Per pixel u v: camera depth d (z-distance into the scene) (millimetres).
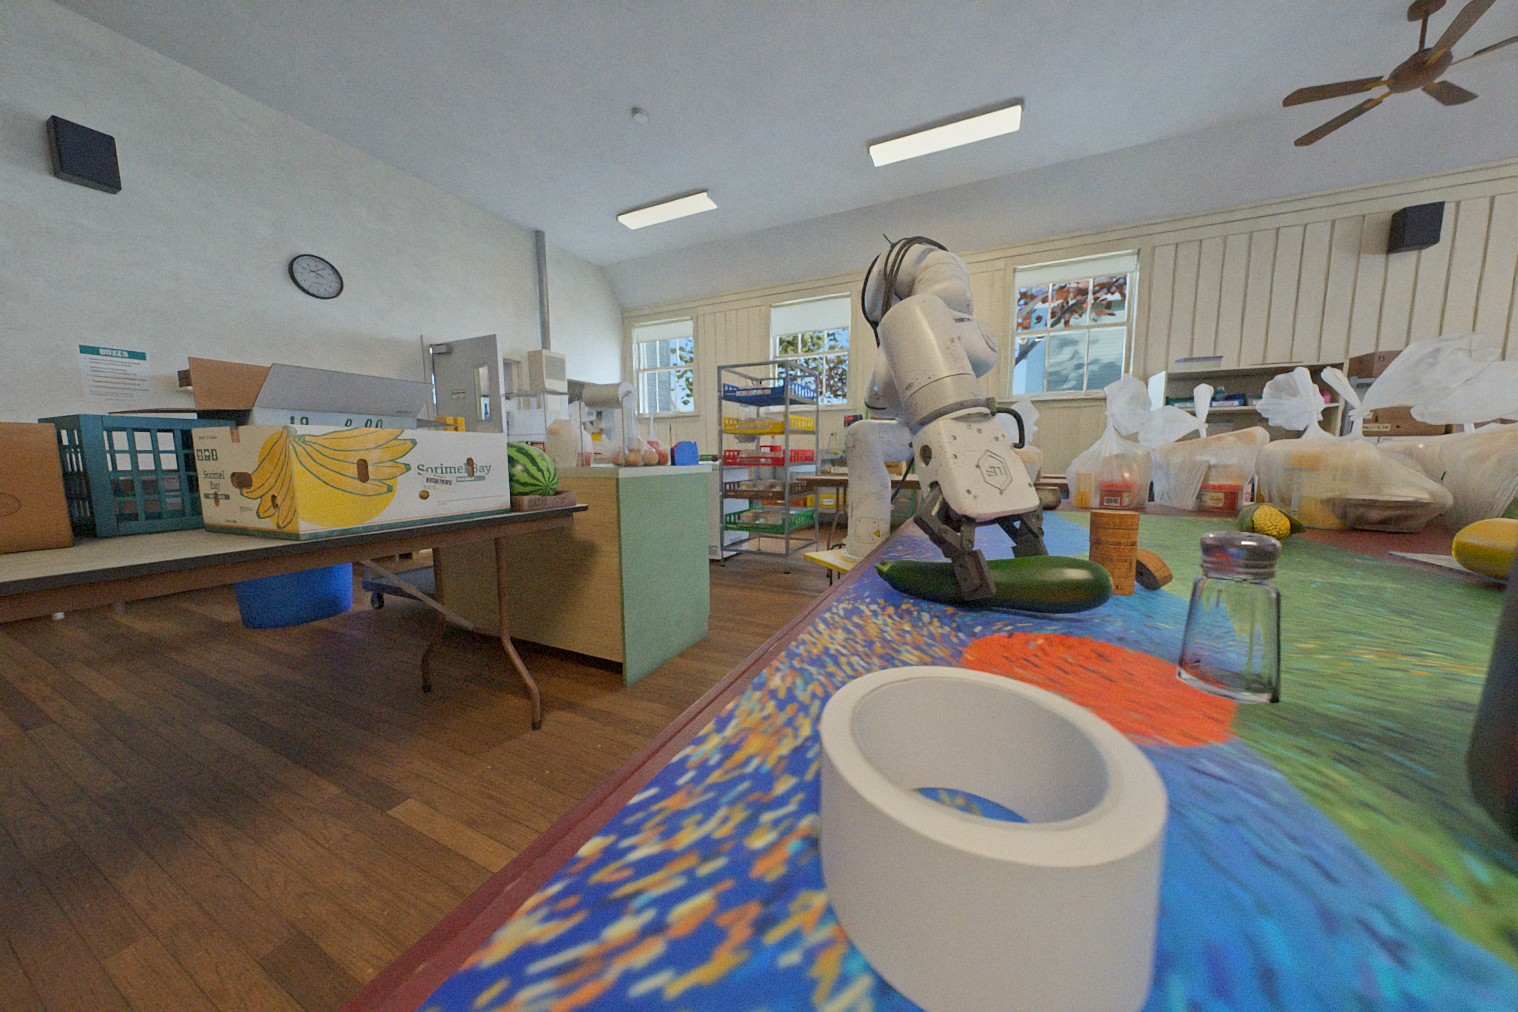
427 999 122
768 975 127
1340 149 3798
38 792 1266
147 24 2948
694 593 2225
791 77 3383
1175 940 136
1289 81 3438
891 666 312
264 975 818
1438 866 160
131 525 1018
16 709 1683
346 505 1009
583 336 6544
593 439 9029
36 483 854
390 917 920
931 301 468
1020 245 4930
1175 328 4500
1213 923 141
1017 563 408
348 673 1951
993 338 520
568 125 3867
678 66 3283
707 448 6834
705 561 2303
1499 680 163
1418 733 235
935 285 626
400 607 2794
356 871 1022
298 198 3818
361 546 1055
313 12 2872
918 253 695
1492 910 145
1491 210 3650
